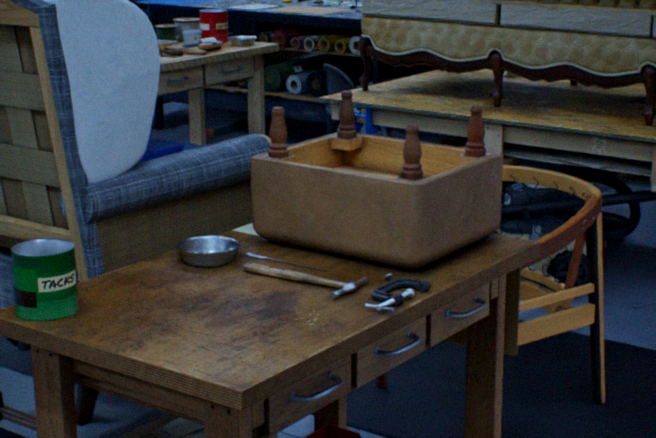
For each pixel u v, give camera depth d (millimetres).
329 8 8256
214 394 2264
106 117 2905
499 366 3171
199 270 2903
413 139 2814
